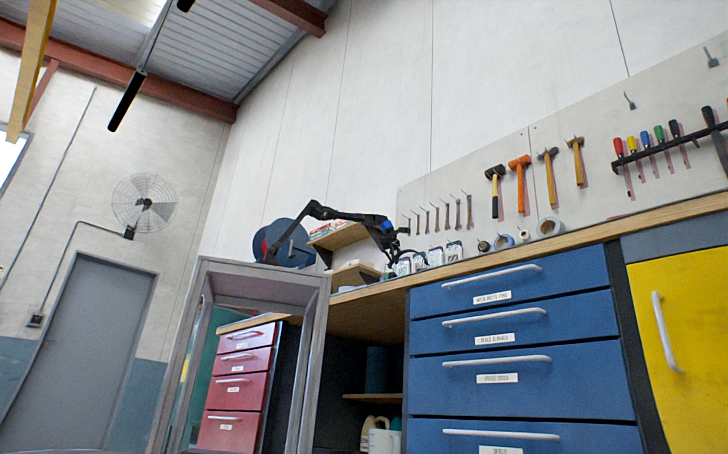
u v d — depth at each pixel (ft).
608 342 3.475
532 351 3.925
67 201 17.559
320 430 7.538
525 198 7.466
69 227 17.331
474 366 4.317
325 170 13.608
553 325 3.863
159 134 20.923
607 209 6.326
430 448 4.366
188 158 21.508
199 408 10.493
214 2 17.918
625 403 3.244
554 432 3.541
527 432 3.704
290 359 7.569
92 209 18.066
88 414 16.239
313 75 17.184
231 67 21.573
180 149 21.381
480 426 4.046
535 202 7.290
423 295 5.159
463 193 8.605
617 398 3.292
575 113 7.313
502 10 9.826
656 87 6.413
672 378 3.094
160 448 4.241
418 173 10.031
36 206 16.828
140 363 17.499
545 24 8.669
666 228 3.454
